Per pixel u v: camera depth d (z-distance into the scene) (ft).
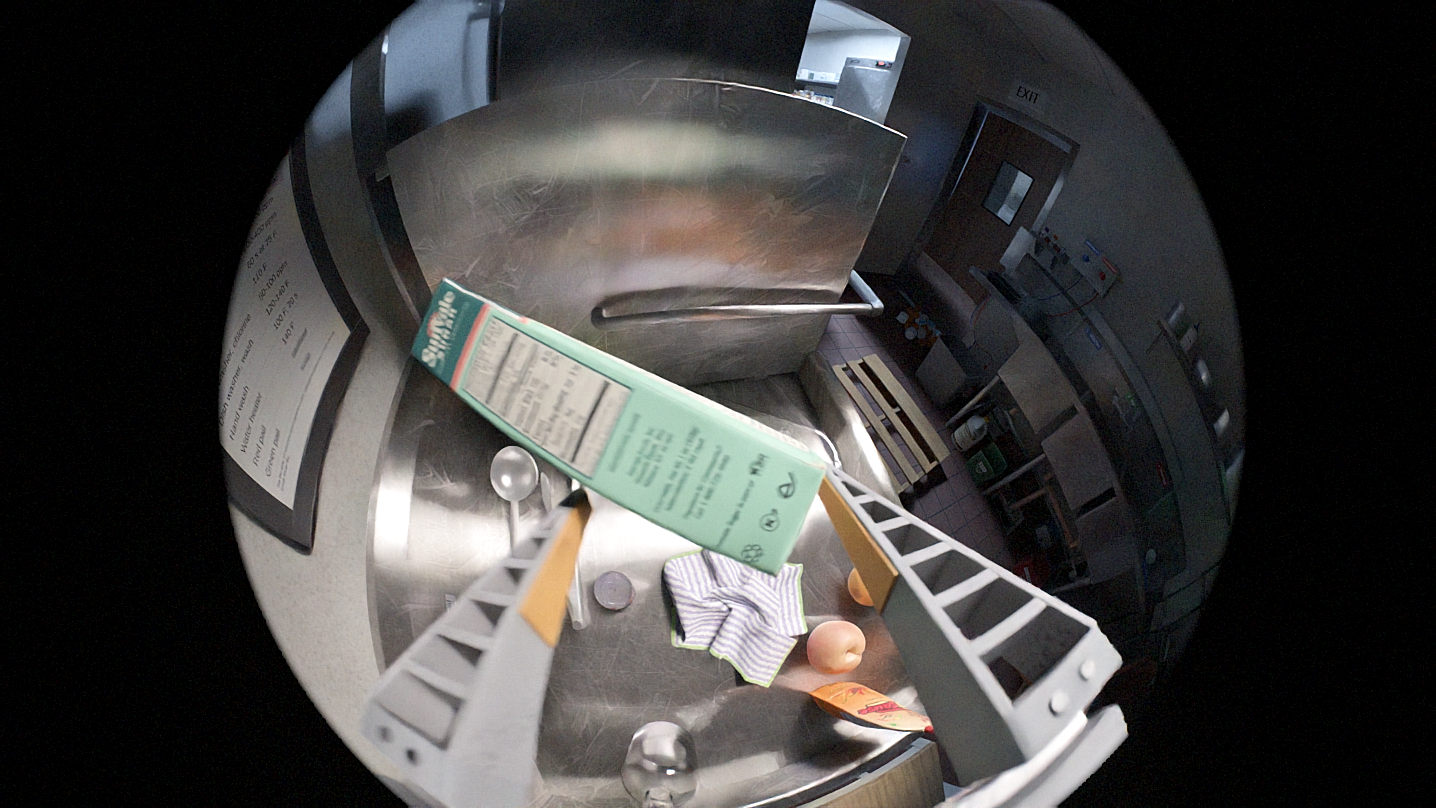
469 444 1.229
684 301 1.357
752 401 1.910
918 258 8.012
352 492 0.471
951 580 0.186
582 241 0.965
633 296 1.250
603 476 0.281
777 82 0.801
